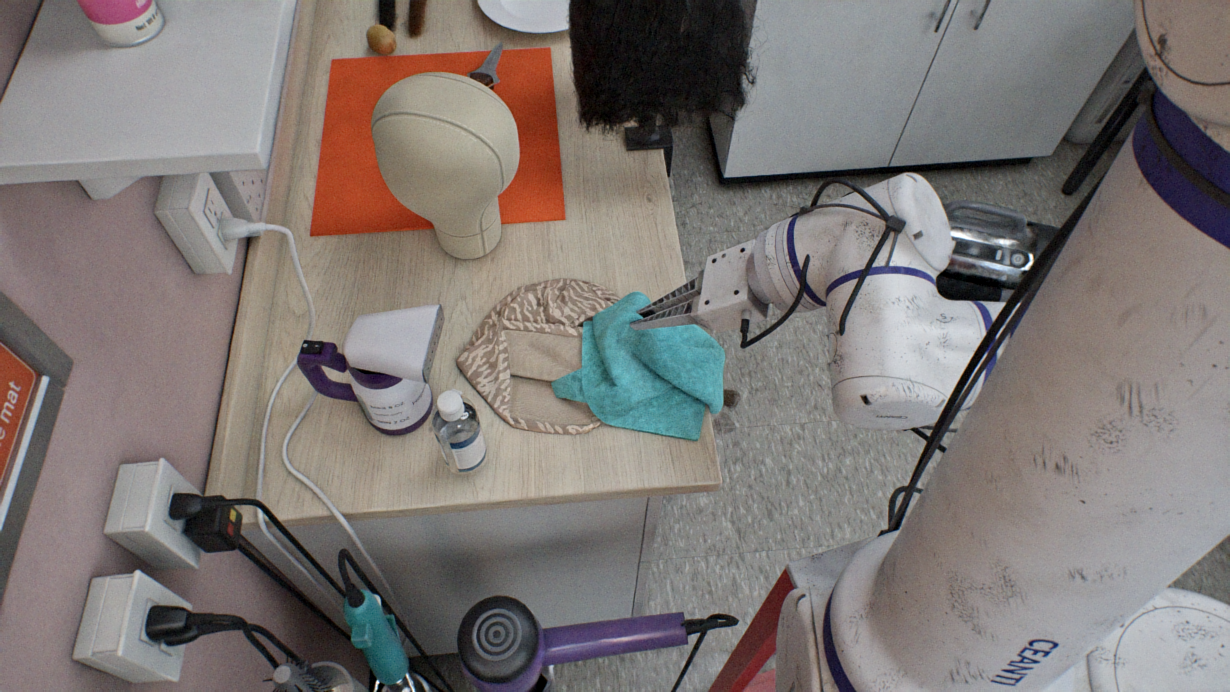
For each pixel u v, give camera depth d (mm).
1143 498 342
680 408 1079
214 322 1016
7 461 617
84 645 692
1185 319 288
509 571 1270
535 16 1510
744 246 930
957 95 2189
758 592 1823
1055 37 2058
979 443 409
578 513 1090
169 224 897
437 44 1476
